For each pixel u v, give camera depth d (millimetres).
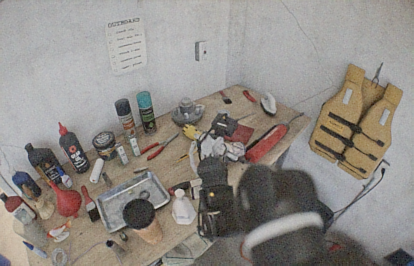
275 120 961
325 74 847
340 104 767
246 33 1104
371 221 876
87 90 632
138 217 374
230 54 1130
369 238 909
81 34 503
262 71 1159
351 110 731
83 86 611
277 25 920
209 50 931
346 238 1093
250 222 212
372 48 583
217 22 920
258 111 1027
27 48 367
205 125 912
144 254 431
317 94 937
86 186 594
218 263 1100
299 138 1161
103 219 473
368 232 910
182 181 648
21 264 715
